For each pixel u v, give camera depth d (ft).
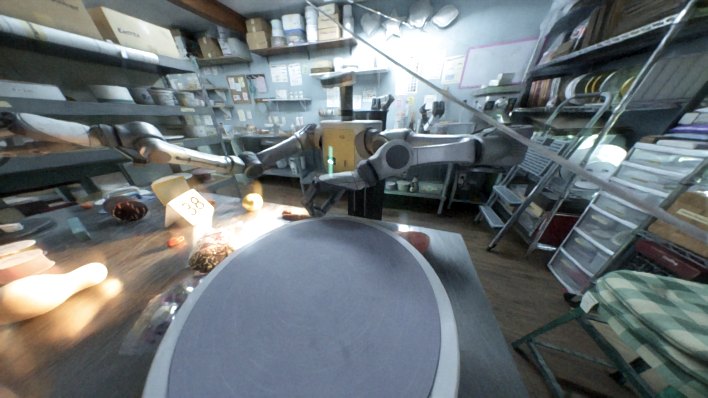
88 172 4.880
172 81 12.050
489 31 6.634
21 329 1.175
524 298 4.272
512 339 3.544
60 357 1.031
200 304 0.687
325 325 0.605
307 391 0.471
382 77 8.186
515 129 1.445
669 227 2.982
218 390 0.481
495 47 6.736
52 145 1.533
